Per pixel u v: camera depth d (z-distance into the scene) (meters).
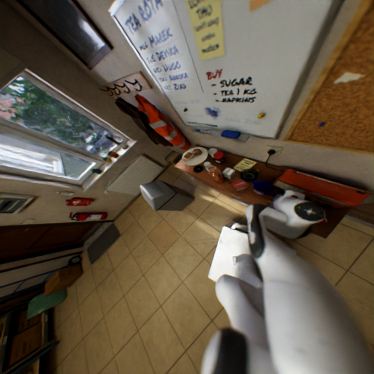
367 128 0.338
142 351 1.223
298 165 0.681
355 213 1.065
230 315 0.321
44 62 0.843
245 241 0.710
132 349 1.264
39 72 0.854
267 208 0.396
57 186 1.354
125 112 1.075
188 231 1.617
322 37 0.235
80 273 2.007
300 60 0.282
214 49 0.351
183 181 2.073
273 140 0.597
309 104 0.356
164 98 0.750
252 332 0.247
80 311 1.718
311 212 0.313
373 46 0.217
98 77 0.958
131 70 0.660
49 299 1.808
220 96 0.499
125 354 1.269
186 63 0.440
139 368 1.171
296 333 0.137
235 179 0.855
